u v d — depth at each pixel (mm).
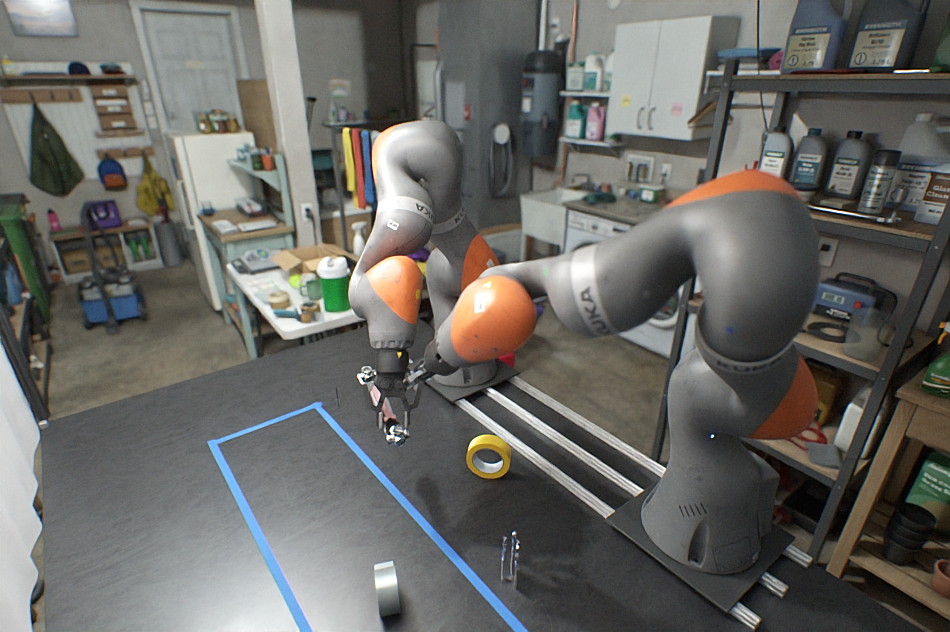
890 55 1667
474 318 807
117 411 1596
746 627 956
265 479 1320
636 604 1000
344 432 1492
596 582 1044
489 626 962
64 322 4223
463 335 844
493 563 1087
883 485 1742
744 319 596
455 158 1250
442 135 1221
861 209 1715
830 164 2043
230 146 3797
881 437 2080
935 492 1912
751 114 3329
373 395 1198
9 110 4625
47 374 3341
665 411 2440
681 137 3423
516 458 1385
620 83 3695
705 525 1018
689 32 3204
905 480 2025
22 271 3692
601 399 3155
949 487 1876
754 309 582
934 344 1870
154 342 3889
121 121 5049
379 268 1104
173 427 1521
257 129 3985
